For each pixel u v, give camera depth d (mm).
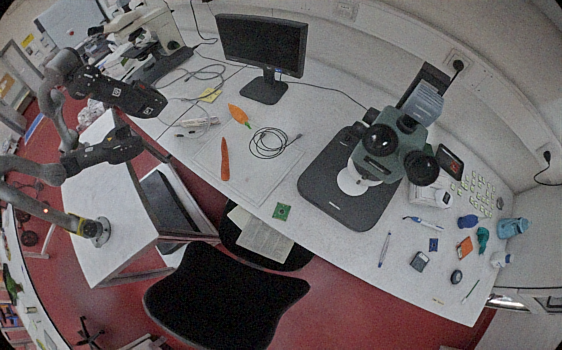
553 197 274
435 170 188
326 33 634
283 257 749
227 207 829
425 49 407
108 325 826
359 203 515
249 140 619
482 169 595
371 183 409
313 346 911
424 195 493
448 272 449
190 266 410
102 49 1034
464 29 287
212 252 559
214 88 725
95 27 326
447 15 288
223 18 418
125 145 426
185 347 861
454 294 413
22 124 1677
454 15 271
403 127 287
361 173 390
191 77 759
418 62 514
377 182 408
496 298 553
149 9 890
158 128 649
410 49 444
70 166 325
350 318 993
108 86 273
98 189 515
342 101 694
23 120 1766
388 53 563
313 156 603
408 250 489
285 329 971
